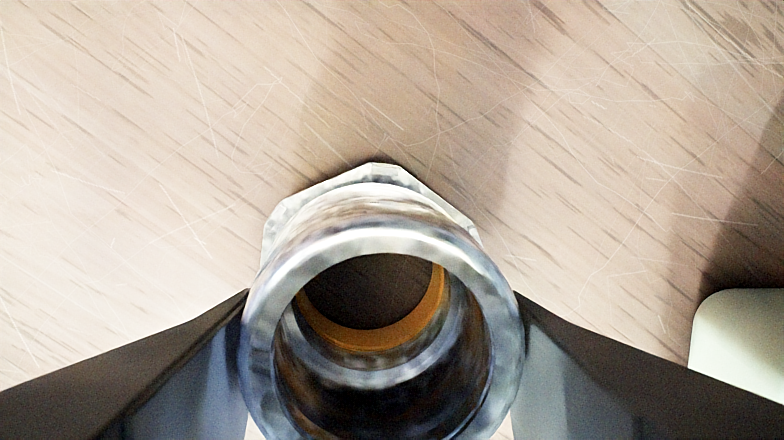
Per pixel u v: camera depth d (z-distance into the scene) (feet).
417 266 0.603
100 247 0.576
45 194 0.564
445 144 0.584
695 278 0.627
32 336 0.586
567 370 0.358
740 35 0.587
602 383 0.318
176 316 0.593
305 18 0.554
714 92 0.595
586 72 0.582
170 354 0.346
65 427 0.259
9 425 0.260
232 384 0.426
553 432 0.380
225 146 0.569
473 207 0.596
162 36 0.548
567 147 0.593
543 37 0.573
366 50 0.563
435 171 0.588
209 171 0.572
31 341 0.587
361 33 0.560
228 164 0.572
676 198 0.610
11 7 0.534
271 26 0.553
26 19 0.537
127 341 0.594
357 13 0.557
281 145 0.572
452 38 0.567
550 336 0.392
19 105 0.549
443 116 0.579
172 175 0.570
